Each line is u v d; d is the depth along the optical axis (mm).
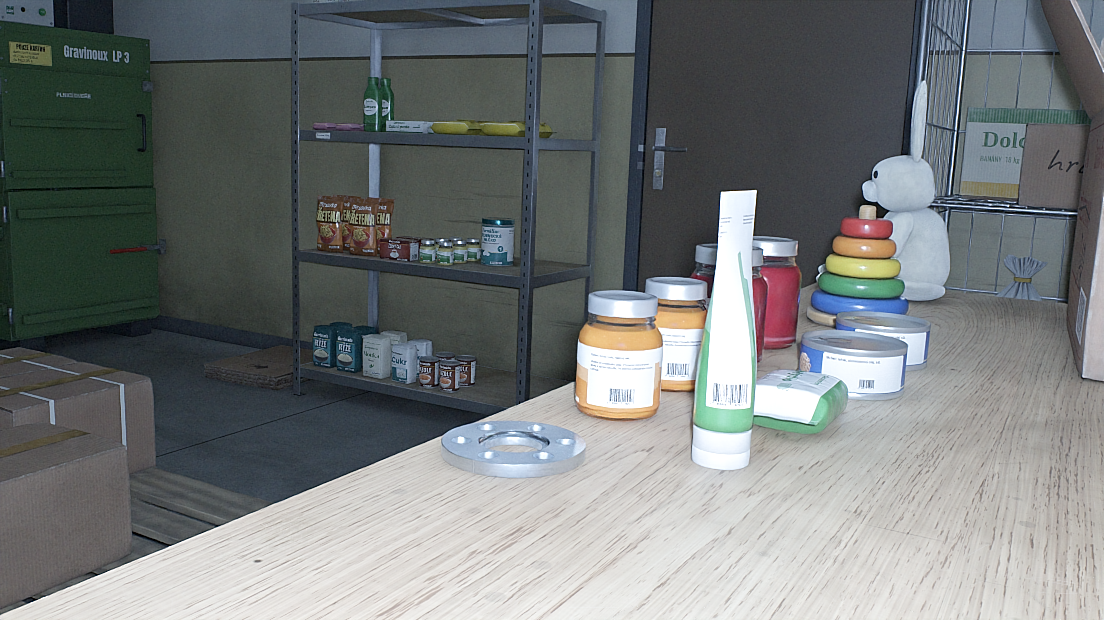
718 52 3409
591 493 527
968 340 1021
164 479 2512
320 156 4389
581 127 3715
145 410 2553
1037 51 2878
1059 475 585
